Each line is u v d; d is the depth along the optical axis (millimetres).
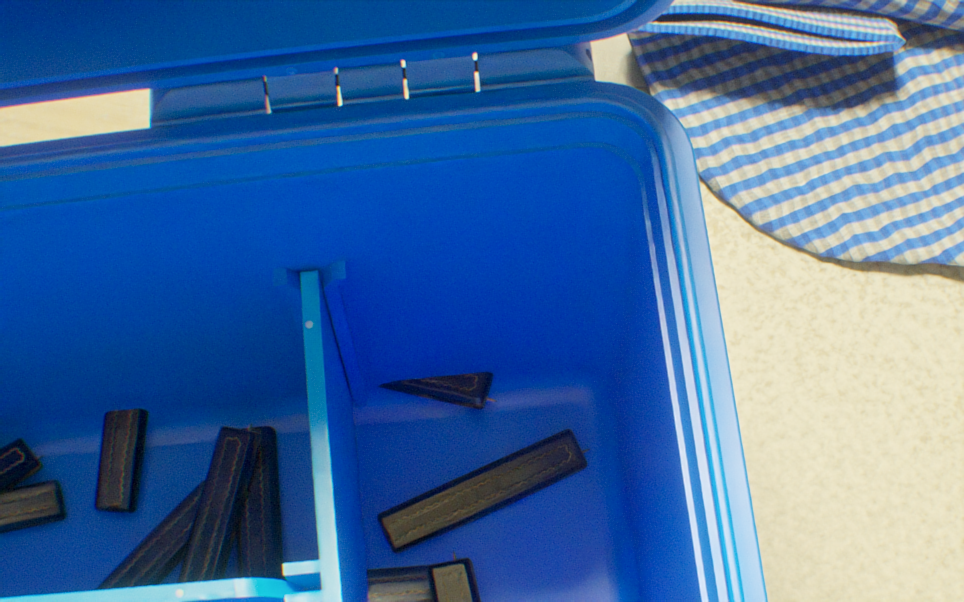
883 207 556
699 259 401
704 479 382
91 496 515
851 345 546
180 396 512
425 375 521
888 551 522
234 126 410
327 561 424
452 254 460
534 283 480
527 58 413
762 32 551
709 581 379
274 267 453
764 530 523
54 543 509
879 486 529
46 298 450
